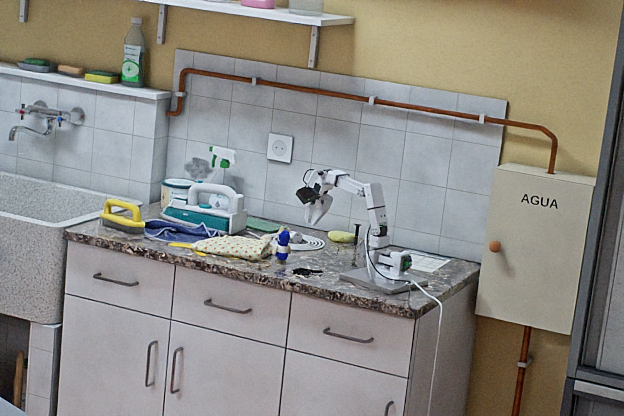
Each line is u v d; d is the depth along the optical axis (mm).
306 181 4175
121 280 3834
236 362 3717
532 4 3798
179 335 3782
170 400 3830
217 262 3687
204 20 4246
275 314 3641
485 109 3895
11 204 4500
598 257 3444
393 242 4085
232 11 3917
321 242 4027
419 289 3631
